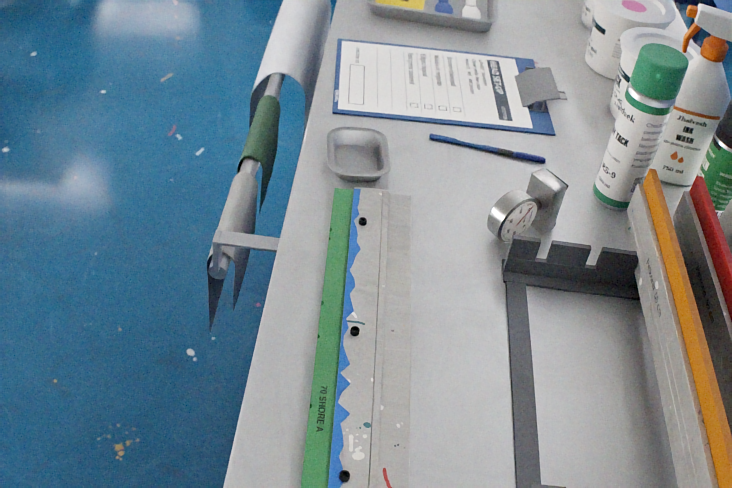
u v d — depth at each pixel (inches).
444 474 31.46
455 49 56.46
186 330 79.23
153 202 92.60
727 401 32.05
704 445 28.48
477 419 33.57
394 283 37.97
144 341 77.66
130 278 83.55
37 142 98.78
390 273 38.43
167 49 117.72
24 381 72.59
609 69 55.30
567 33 60.26
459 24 58.35
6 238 85.94
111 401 72.14
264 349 35.25
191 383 74.62
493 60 55.60
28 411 70.26
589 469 32.15
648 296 36.39
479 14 60.22
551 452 32.64
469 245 41.50
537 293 39.41
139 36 119.87
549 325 37.91
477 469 31.75
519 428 33.21
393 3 60.42
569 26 61.19
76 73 111.00
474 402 34.21
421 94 51.37
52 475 65.88
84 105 105.47
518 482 31.27
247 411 32.78
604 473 32.06
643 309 37.48
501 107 51.22
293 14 65.68
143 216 90.70
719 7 54.64
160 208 91.96
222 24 124.65
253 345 78.72
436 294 38.72
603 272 39.57
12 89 106.85
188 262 86.11
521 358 36.04
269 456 31.32
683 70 39.21
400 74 52.92
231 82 112.60
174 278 84.20
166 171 96.92
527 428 33.24
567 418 33.99
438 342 36.51
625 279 39.74
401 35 57.18
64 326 77.92
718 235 36.01
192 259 86.50
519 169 46.75
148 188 94.32
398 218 41.40
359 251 39.13
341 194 42.47
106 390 72.96
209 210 92.52
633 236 39.57
